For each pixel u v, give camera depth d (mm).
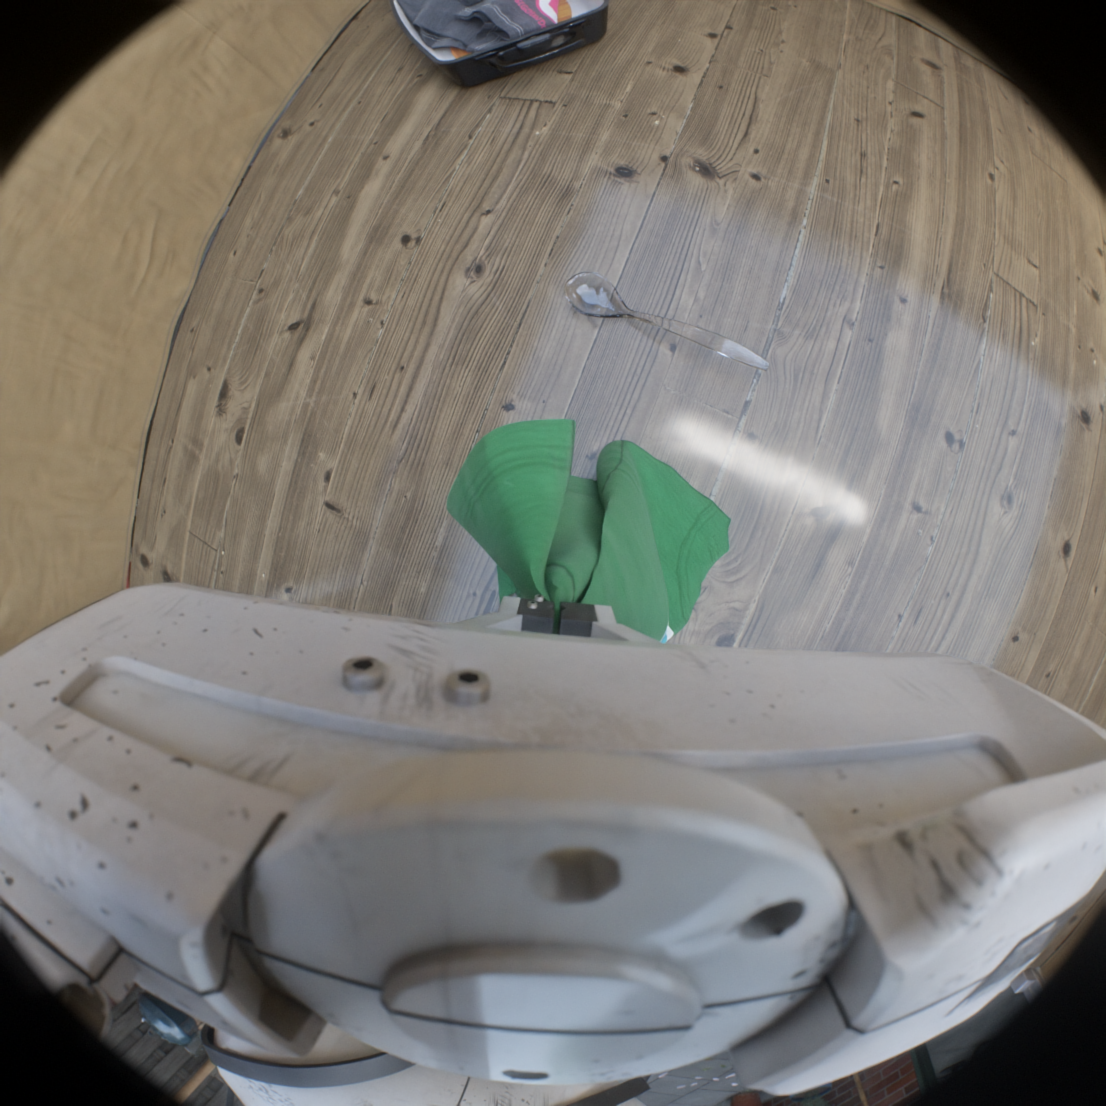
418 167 408
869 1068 1021
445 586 450
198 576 526
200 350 492
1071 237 246
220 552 512
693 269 370
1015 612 332
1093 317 258
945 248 307
